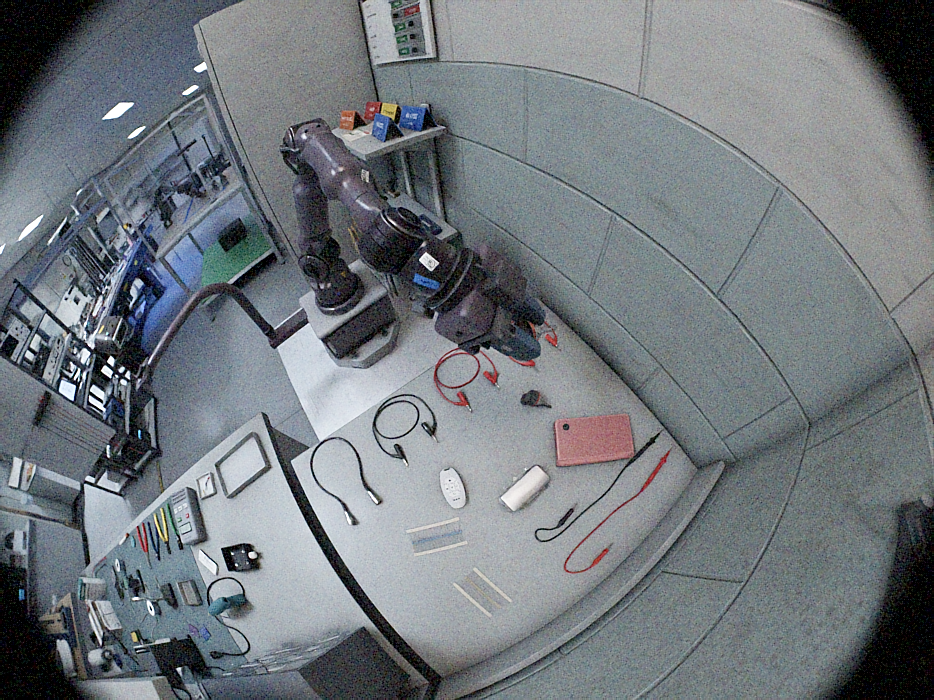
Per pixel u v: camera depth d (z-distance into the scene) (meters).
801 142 0.072
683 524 0.352
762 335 0.248
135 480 1.244
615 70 0.209
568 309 0.652
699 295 0.332
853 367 0.100
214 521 0.468
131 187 2.037
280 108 0.536
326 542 0.501
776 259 0.184
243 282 2.248
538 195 0.512
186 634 0.242
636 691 0.095
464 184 0.690
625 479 0.492
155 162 2.181
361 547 0.465
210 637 0.268
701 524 0.316
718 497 0.333
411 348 0.842
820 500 0.092
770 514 0.168
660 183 0.288
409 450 0.561
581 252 0.513
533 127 0.401
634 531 0.435
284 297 2.063
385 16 0.348
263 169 0.658
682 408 0.468
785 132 0.083
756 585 0.104
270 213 0.791
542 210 0.531
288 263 2.274
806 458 0.157
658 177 0.284
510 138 0.462
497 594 0.408
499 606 0.395
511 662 0.279
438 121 0.586
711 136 0.174
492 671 0.272
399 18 0.333
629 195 0.347
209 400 1.654
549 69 0.281
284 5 0.235
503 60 0.321
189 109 2.903
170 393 1.710
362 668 0.250
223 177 1.489
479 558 0.449
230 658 0.247
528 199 0.543
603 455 0.504
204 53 0.213
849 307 0.094
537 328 0.344
